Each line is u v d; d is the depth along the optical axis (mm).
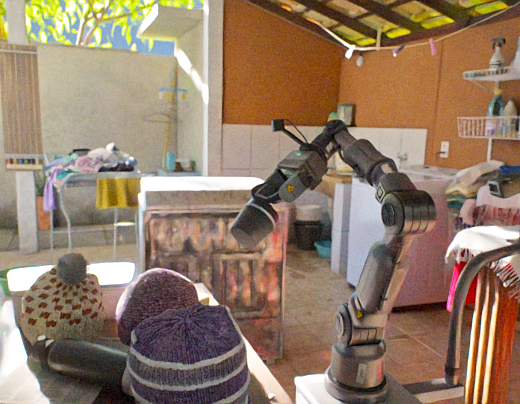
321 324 3290
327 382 996
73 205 6045
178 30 5538
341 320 969
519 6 3287
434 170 3748
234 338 835
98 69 5890
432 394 1021
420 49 4118
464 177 3305
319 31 5113
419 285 3554
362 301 907
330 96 5344
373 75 4757
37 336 1121
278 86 5120
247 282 2602
